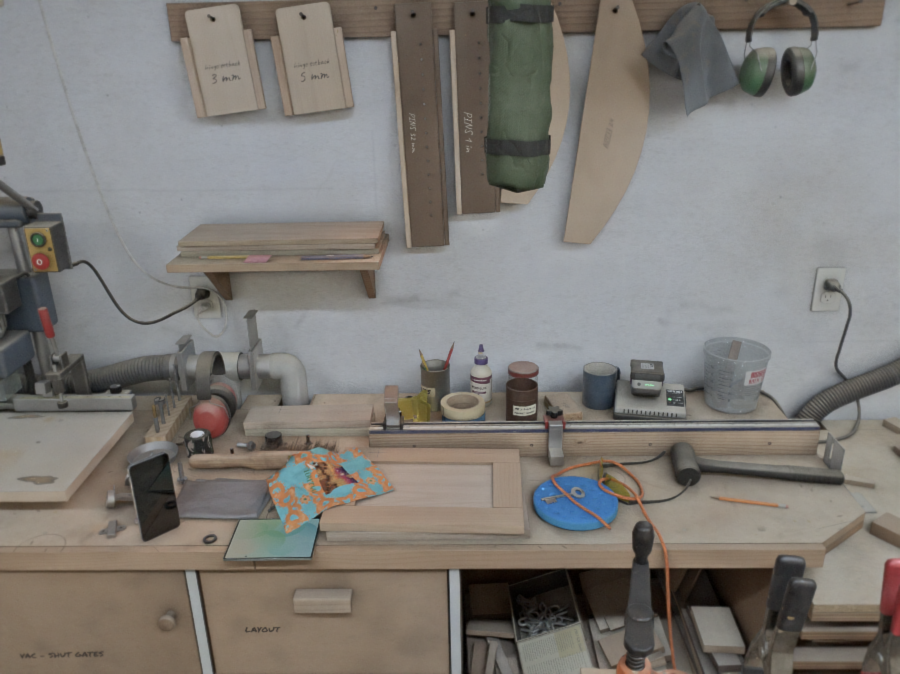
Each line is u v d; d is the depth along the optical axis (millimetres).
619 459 1694
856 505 1515
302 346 2026
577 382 2048
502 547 1415
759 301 1955
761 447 1691
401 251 1926
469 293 1963
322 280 1958
